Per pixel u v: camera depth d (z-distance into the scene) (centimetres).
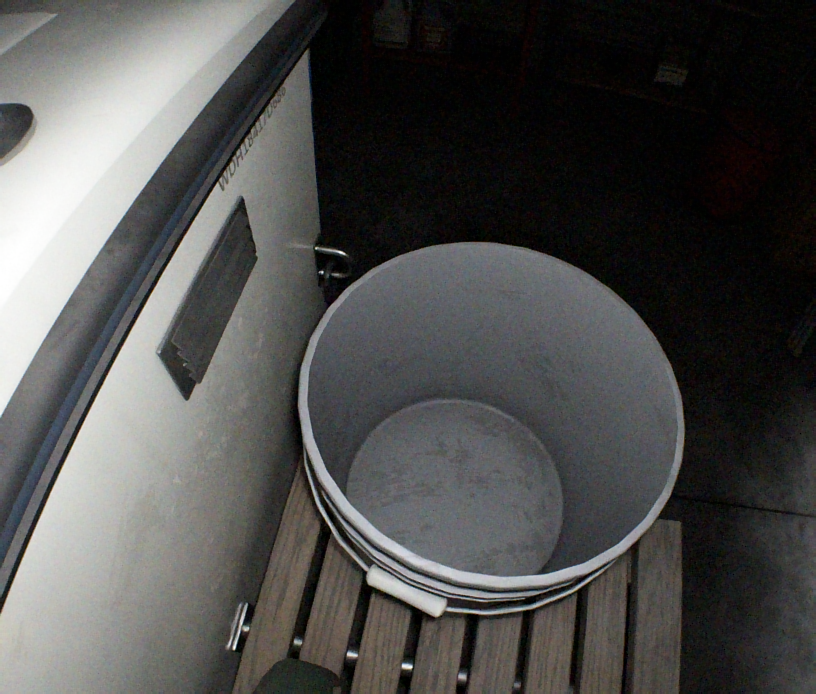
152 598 36.8
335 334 46.8
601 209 209.1
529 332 57.2
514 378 64.1
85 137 23.2
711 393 164.3
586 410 56.7
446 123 236.6
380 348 56.5
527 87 258.4
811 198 170.0
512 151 227.0
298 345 66.4
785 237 186.6
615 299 46.6
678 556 61.1
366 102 244.3
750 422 158.9
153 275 27.9
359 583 59.1
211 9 32.0
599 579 59.7
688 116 255.2
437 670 54.2
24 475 19.9
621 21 236.4
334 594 58.3
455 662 54.7
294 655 121.5
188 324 34.8
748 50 184.6
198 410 40.6
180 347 34.0
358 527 35.5
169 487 37.6
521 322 56.6
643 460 44.7
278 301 55.4
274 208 48.7
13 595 21.6
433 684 53.4
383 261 189.1
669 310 182.2
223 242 38.3
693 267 194.3
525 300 53.9
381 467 66.0
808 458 152.2
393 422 69.3
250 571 61.9
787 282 193.4
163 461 36.0
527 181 216.1
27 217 20.4
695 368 169.3
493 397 69.0
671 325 178.6
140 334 30.4
